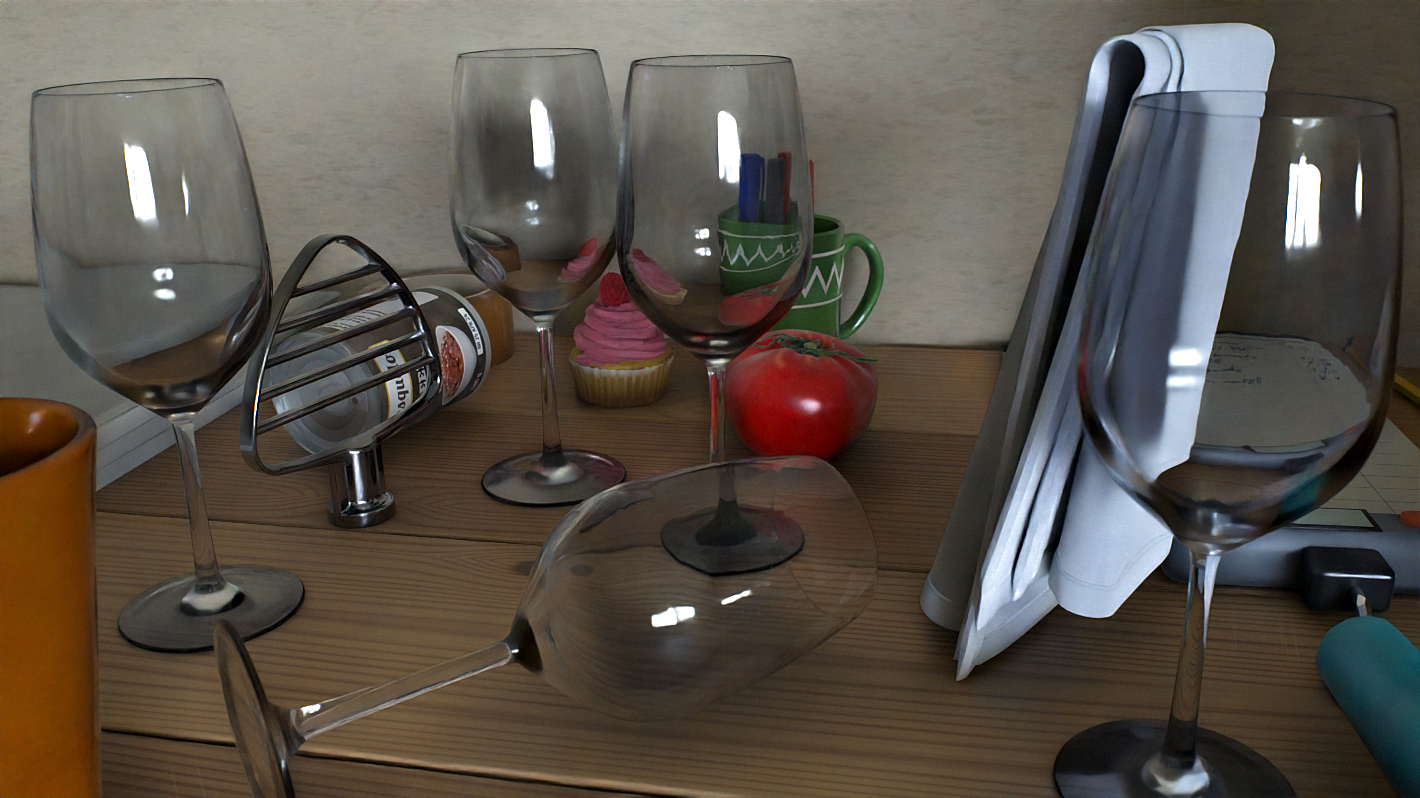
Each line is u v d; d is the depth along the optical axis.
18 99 0.968
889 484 0.639
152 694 0.461
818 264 0.774
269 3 0.902
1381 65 0.773
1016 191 0.843
